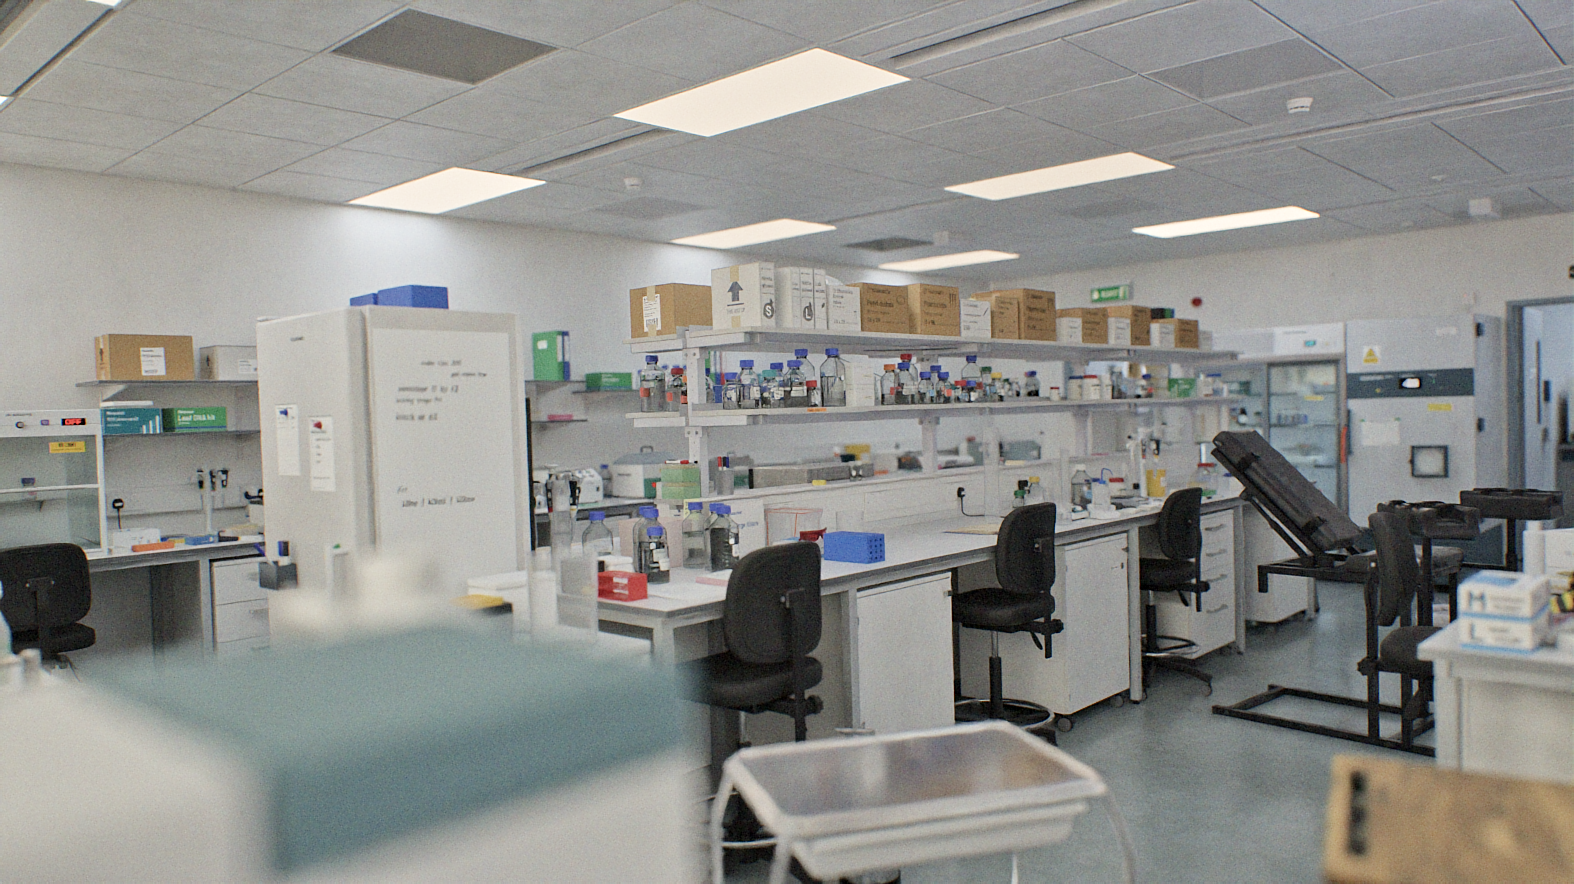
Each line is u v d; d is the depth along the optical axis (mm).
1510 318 8208
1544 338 11008
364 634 716
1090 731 4823
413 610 863
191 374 5393
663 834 595
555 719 544
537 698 539
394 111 4466
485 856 515
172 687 584
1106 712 5111
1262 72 4520
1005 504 5707
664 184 6032
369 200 6228
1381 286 8801
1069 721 4817
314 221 6174
